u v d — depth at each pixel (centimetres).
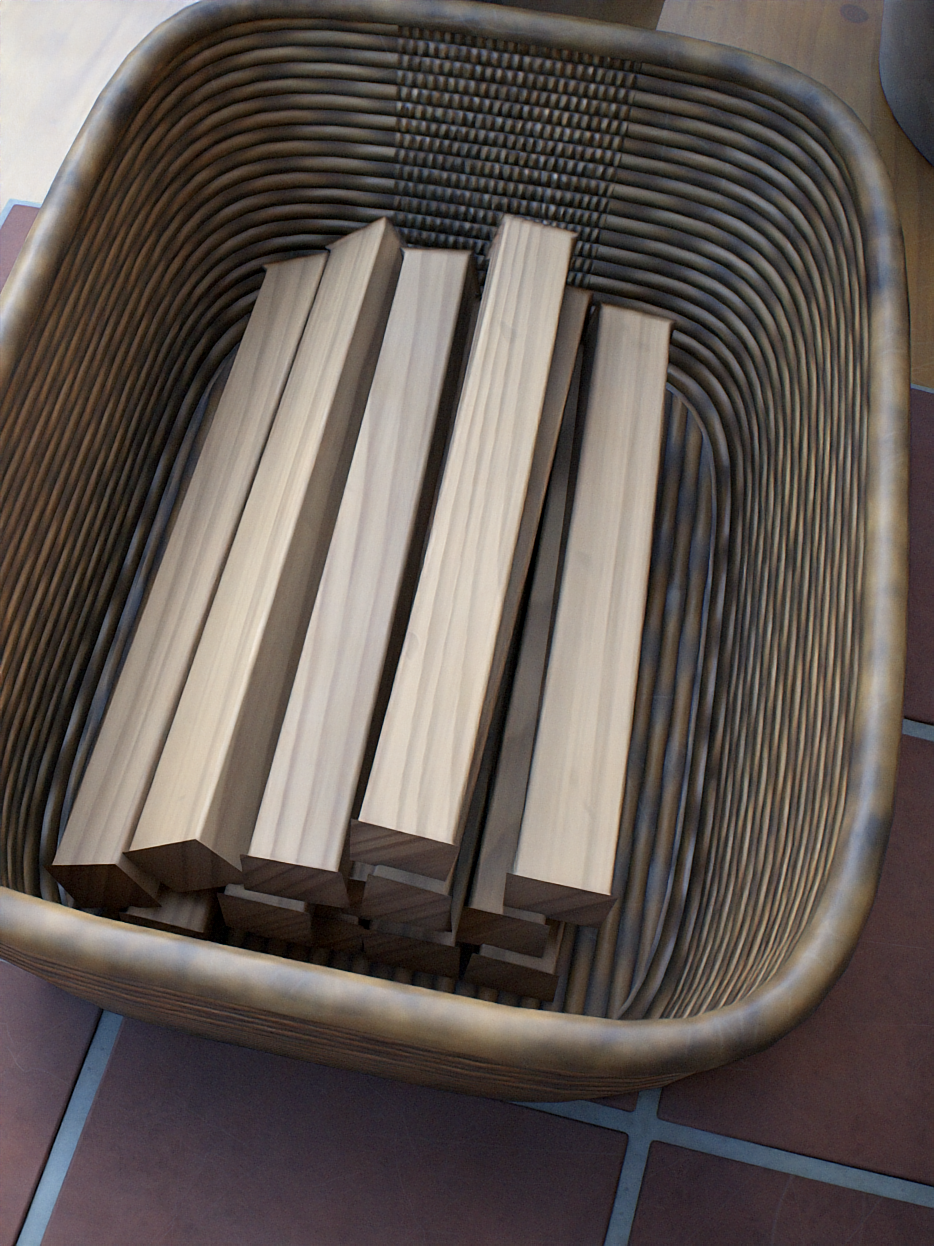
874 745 37.3
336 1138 45.7
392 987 35.3
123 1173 45.6
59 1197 45.4
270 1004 35.6
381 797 41.7
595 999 46.7
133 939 36.1
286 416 53.1
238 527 51.4
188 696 48.0
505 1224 44.1
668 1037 34.1
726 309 56.0
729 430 56.4
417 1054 38.1
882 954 47.2
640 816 49.6
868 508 41.4
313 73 55.4
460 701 43.1
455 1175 44.9
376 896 43.5
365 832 41.6
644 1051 34.0
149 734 47.8
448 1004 34.9
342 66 55.0
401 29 53.5
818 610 44.7
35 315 47.0
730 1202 43.8
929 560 54.3
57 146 68.6
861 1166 44.0
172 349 58.0
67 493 51.5
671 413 57.7
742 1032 34.1
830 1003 46.6
